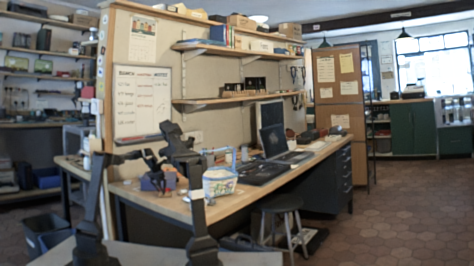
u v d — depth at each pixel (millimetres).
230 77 2424
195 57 2119
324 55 3590
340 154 2440
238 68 2538
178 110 1882
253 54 2443
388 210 2496
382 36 6850
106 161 930
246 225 2114
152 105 1697
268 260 907
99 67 1512
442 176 3182
